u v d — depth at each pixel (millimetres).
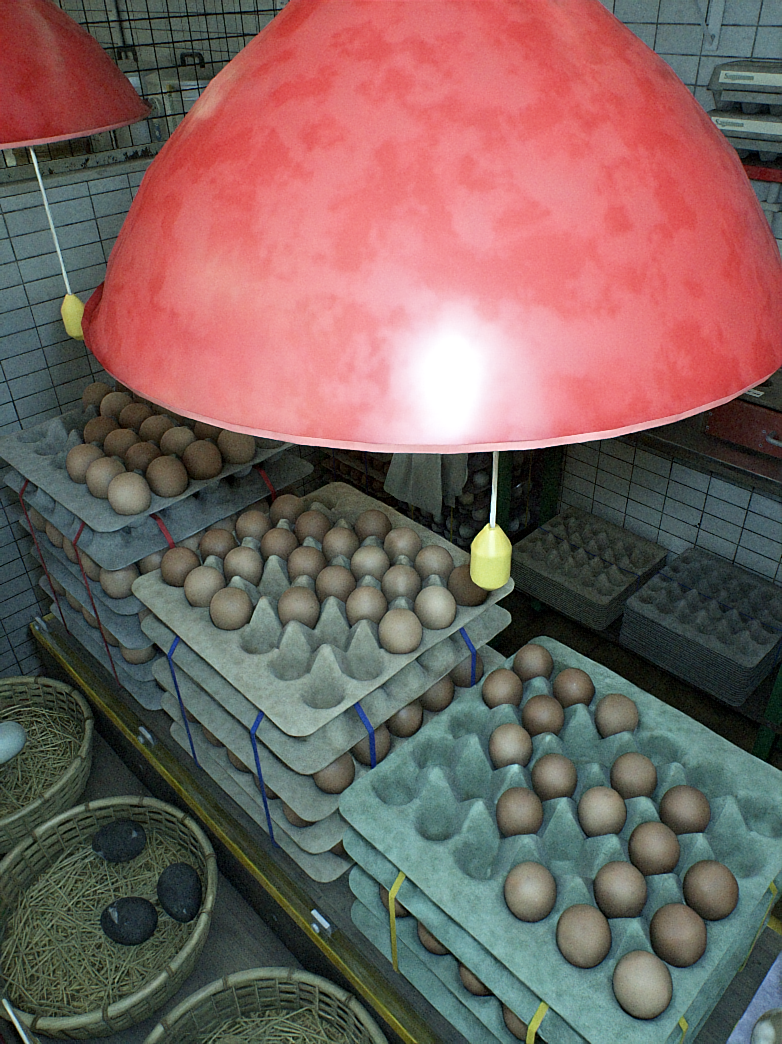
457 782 727
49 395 1926
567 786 688
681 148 266
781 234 1552
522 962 585
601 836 649
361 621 781
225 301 257
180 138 297
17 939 900
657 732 755
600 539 2091
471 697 796
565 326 240
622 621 1998
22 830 1005
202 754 966
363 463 2408
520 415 241
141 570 984
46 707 1189
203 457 934
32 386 1888
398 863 653
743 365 270
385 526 914
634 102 261
